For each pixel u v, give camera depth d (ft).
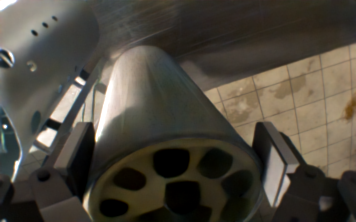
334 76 4.604
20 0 1.093
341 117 5.128
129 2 1.460
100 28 1.547
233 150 0.363
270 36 1.557
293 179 0.287
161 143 0.330
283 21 1.499
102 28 1.548
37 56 0.912
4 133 1.073
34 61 0.889
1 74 0.714
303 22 1.493
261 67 1.676
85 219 0.210
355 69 4.491
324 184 0.301
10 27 0.847
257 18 1.498
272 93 4.857
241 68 1.684
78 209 0.219
